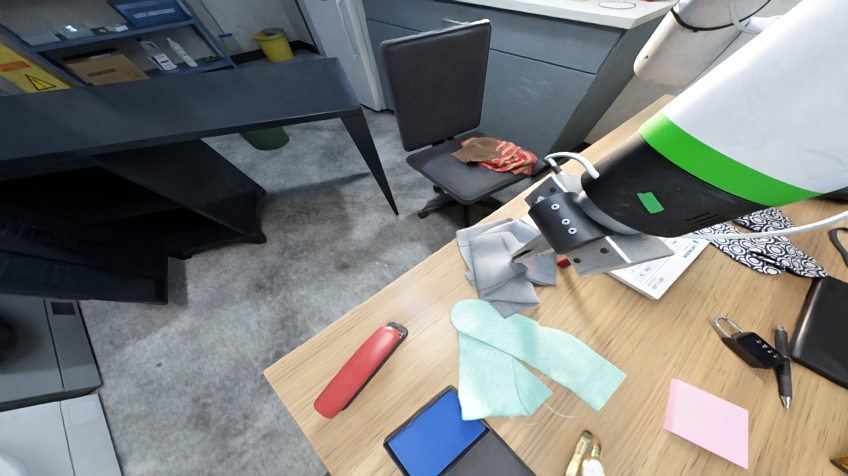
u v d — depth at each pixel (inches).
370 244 49.61
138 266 37.25
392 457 10.08
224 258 48.33
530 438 10.78
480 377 12.06
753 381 11.86
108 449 30.63
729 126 4.21
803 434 10.67
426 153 39.69
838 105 3.36
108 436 31.66
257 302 42.81
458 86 33.93
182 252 45.27
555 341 13.00
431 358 12.74
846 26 3.16
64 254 29.71
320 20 62.08
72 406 31.59
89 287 30.52
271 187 60.30
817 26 3.38
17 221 28.03
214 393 34.90
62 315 39.40
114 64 79.86
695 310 13.93
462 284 15.17
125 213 35.18
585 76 35.52
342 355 12.91
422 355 12.84
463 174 36.54
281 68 34.40
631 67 41.54
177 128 25.50
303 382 12.22
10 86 78.03
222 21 95.89
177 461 30.67
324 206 56.13
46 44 70.33
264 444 31.47
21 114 27.98
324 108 27.37
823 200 18.64
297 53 114.82
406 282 15.32
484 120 54.31
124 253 37.09
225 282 45.23
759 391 11.62
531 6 33.02
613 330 13.38
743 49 4.31
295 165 65.23
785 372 11.73
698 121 4.56
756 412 11.15
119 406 34.21
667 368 12.26
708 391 11.66
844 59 3.20
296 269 46.54
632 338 13.12
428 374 12.32
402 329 13.36
